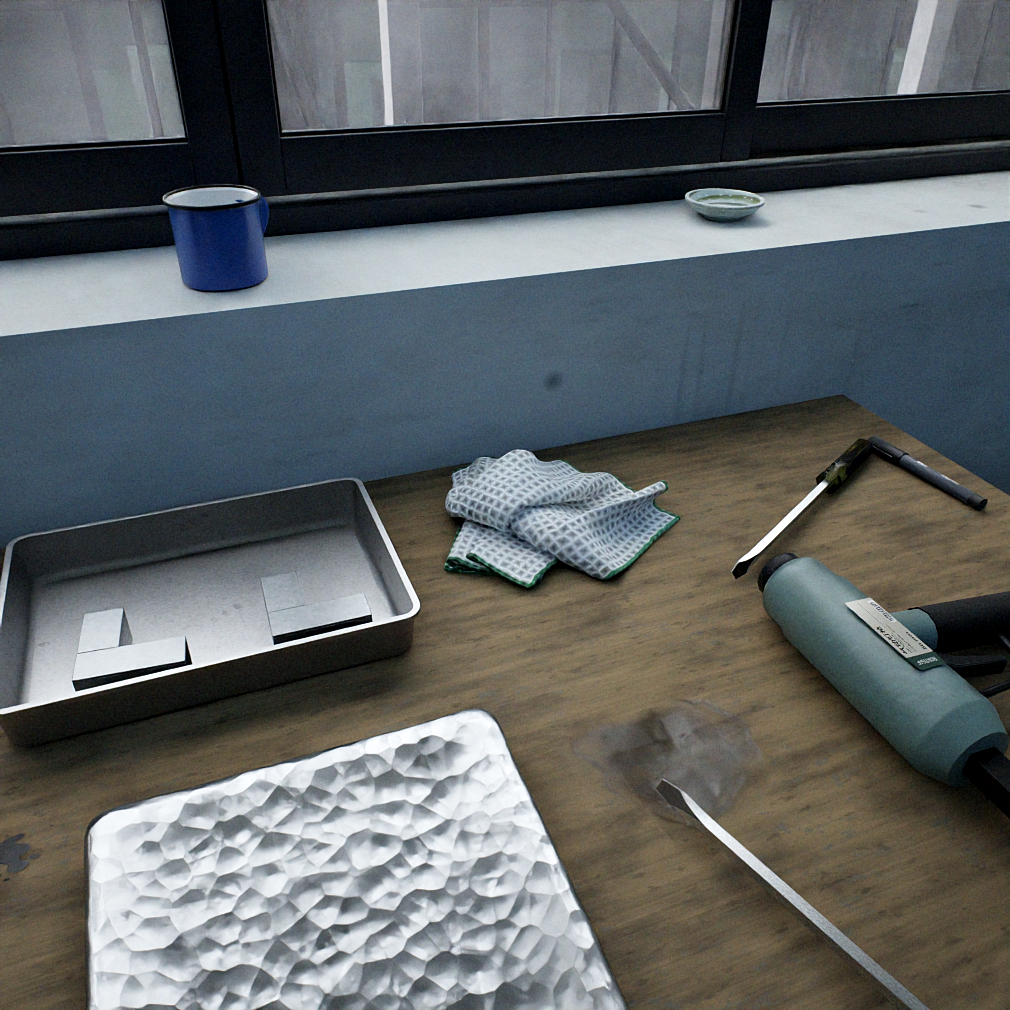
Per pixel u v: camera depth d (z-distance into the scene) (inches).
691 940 19.02
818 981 18.29
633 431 40.21
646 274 36.15
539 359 36.35
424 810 20.91
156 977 17.44
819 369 42.53
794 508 32.70
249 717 24.39
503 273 34.40
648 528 32.41
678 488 35.07
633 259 36.15
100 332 29.42
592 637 27.39
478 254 36.52
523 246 37.57
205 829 20.11
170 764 22.96
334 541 31.54
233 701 24.91
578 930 17.99
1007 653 26.97
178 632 27.27
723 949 18.86
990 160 51.12
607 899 19.82
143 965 17.53
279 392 32.87
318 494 31.86
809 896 19.94
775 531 31.36
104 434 31.24
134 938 17.91
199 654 26.43
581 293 35.47
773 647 27.09
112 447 31.59
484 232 39.37
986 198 45.93
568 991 17.37
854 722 24.47
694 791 22.36
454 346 34.59
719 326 38.93
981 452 50.66
